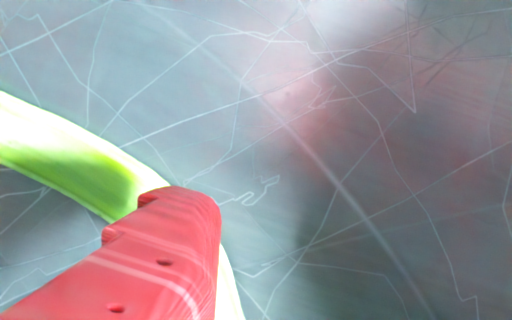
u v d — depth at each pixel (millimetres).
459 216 162
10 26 163
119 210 163
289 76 160
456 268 164
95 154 163
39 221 170
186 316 116
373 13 156
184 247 125
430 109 158
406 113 159
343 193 163
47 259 172
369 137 160
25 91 166
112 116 165
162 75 162
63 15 162
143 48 162
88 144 163
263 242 167
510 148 158
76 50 163
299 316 169
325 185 163
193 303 118
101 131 166
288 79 160
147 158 166
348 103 160
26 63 164
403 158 161
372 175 162
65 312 111
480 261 163
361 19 156
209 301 121
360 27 157
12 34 164
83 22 162
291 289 168
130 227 128
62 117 166
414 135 160
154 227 129
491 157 159
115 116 165
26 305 112
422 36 156
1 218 171
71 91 165
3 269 173
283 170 163
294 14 157
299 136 162
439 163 160
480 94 157
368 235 164
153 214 132
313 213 164
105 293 115
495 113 157
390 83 158
